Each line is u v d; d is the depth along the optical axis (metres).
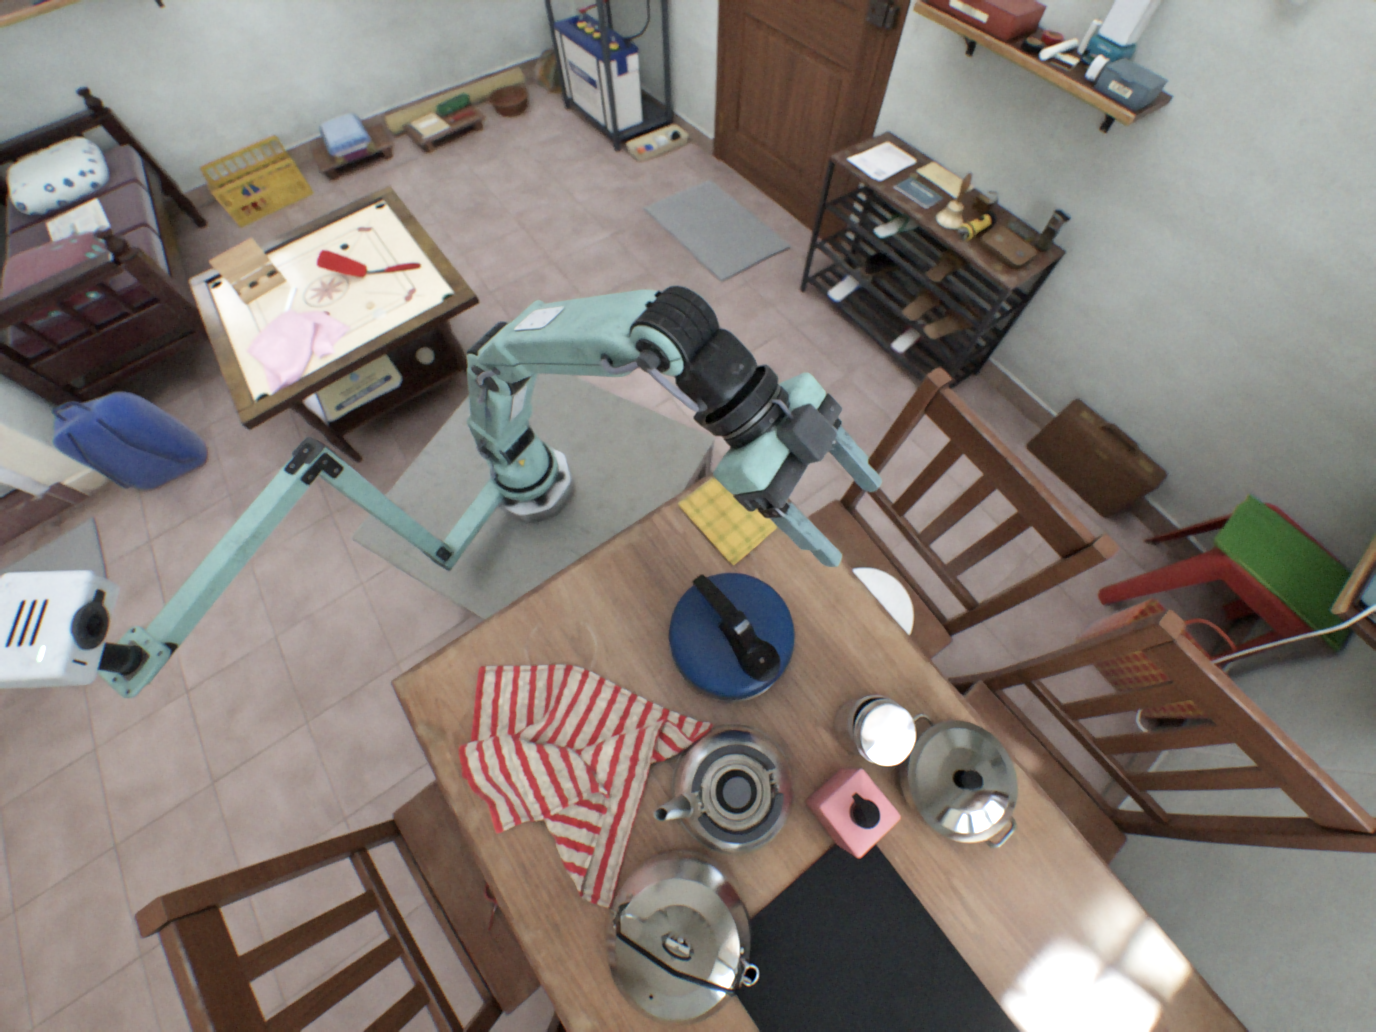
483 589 1.058
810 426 0.397
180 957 0.531
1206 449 1.470
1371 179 0.912
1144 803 0.909
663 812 0.692
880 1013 0.641
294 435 1.908
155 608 1.603
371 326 1.517
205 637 1.566
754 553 0.940
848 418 1.961
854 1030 0.632
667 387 0.386
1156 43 1.076
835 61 1.800
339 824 1.350
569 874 0.706
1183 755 1.292
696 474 1.220
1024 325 1.780
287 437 1.904
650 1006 0.573
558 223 2.442
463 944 0.919
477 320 2.164
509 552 1.094
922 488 1.059
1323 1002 0.625
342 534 1.733
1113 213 1.353
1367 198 0.931
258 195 2.416
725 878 0.665
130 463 1.662
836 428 0.453
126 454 1.628
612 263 2.318
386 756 1.432
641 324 0.378
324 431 1.661
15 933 1.193
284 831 1.336
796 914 0.694
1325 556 1.249
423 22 2.558
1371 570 0.875
